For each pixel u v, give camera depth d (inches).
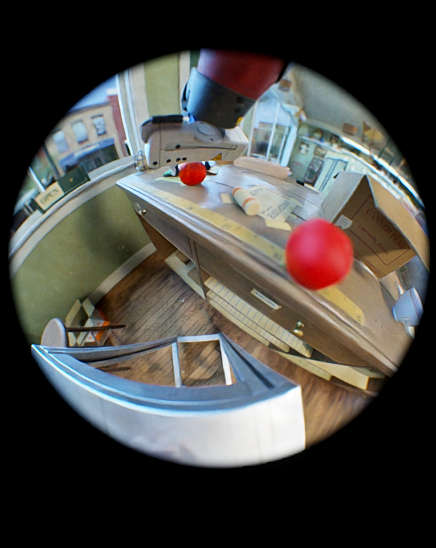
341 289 3.75
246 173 13.80
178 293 38.32
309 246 2.37
